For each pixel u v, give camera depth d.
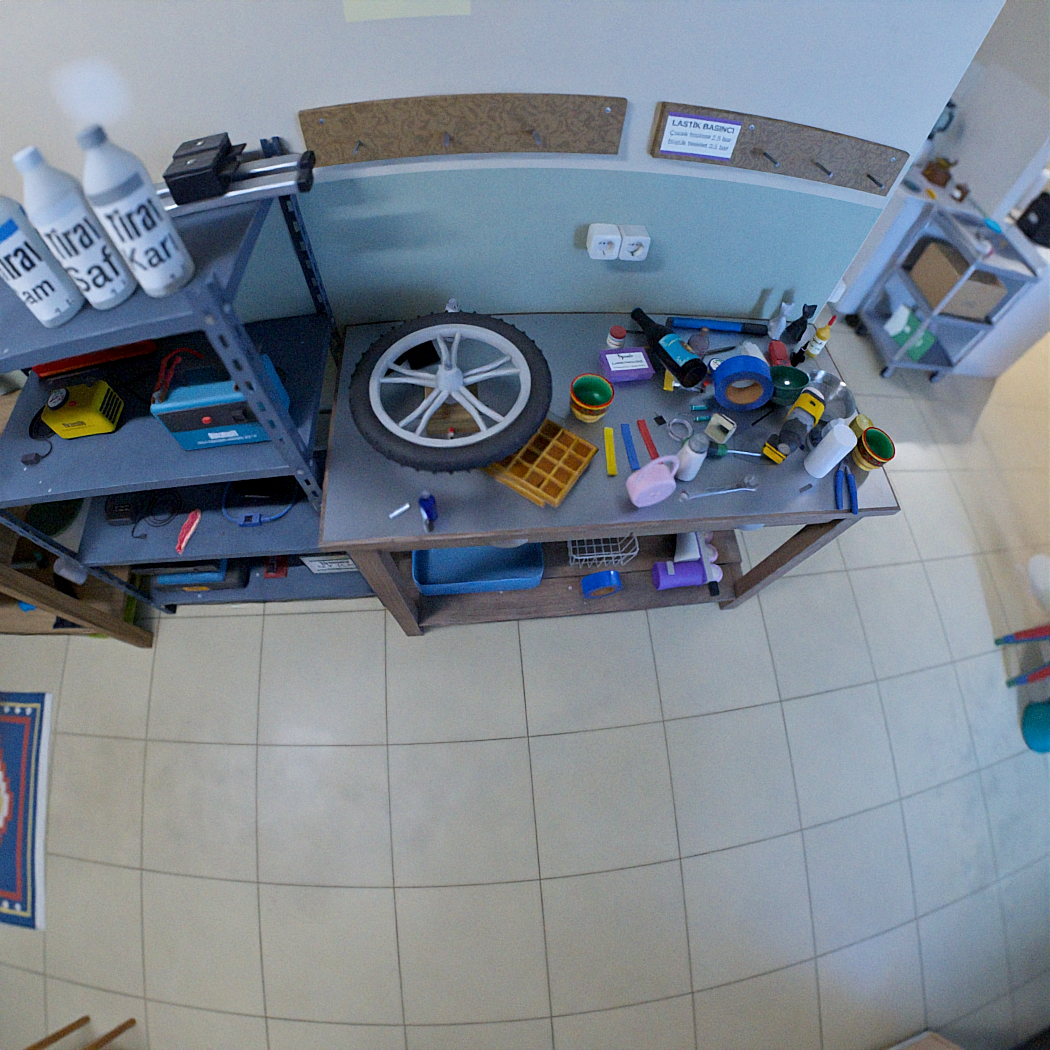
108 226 0.472
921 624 1.777
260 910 1.349
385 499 0.963
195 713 1.614
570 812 1.520
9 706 1.558
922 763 1.541
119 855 1.379
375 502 0.961
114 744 1.544
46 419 0.883
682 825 1.496
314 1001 1.232
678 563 1.653
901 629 1.770
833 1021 1.170
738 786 1.544
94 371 1.057
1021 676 1.579
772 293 1.136
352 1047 1.172
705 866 1.435
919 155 1.846
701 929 1.346
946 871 1.359
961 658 1.710
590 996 1.263
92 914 1.276
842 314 2.462
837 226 0.933
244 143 0.670
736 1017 1.209
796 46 0.592
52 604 1.205
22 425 0.991
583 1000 1.258
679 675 1.709
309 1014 1.211
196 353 0.893
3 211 0.418
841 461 1.011
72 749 1.520
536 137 0.734
